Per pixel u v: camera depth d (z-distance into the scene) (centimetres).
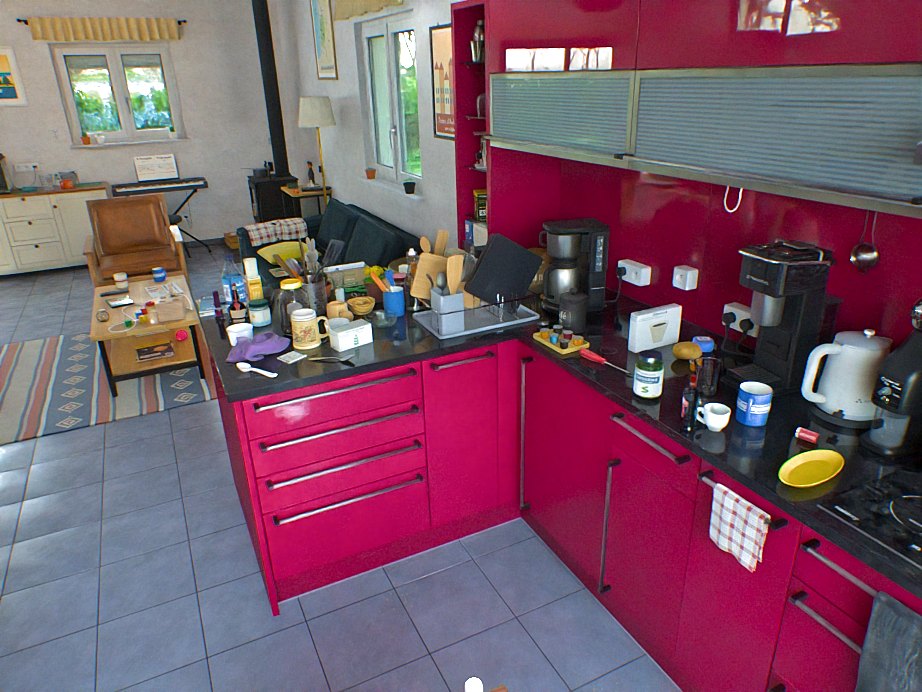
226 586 245.5
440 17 365.5
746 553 148.4
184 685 205.9
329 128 610.7
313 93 637.0
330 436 216.0
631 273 253.1
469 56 286.0
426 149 418.9
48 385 413.1
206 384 408.0
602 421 198.6
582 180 276.9
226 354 221.2
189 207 730.5
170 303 393.1
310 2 580.8
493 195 279.1
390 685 203.8
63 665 214.2
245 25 694.2
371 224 449.6
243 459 206.4
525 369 236.5
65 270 668.3
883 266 169.2
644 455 183.1
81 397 396.0
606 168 261.2
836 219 178.2
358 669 209.6
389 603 235.4
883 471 147.8
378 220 482.9
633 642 216.4
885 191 143.2
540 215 293.4
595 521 213.6
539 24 223.1
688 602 178.4
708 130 167.5
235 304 243.3
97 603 239.4
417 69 407.0
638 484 188.4
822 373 171.8
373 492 227.3
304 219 551.3
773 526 140.4
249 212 761.3
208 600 239.2
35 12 613.1
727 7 154.8
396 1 387.5
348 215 489.3
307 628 225.8
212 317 256.0
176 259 567.7
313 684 204.9
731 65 157.0
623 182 253.7
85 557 262.7
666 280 242.9
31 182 656.9
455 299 226.5
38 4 612.1
